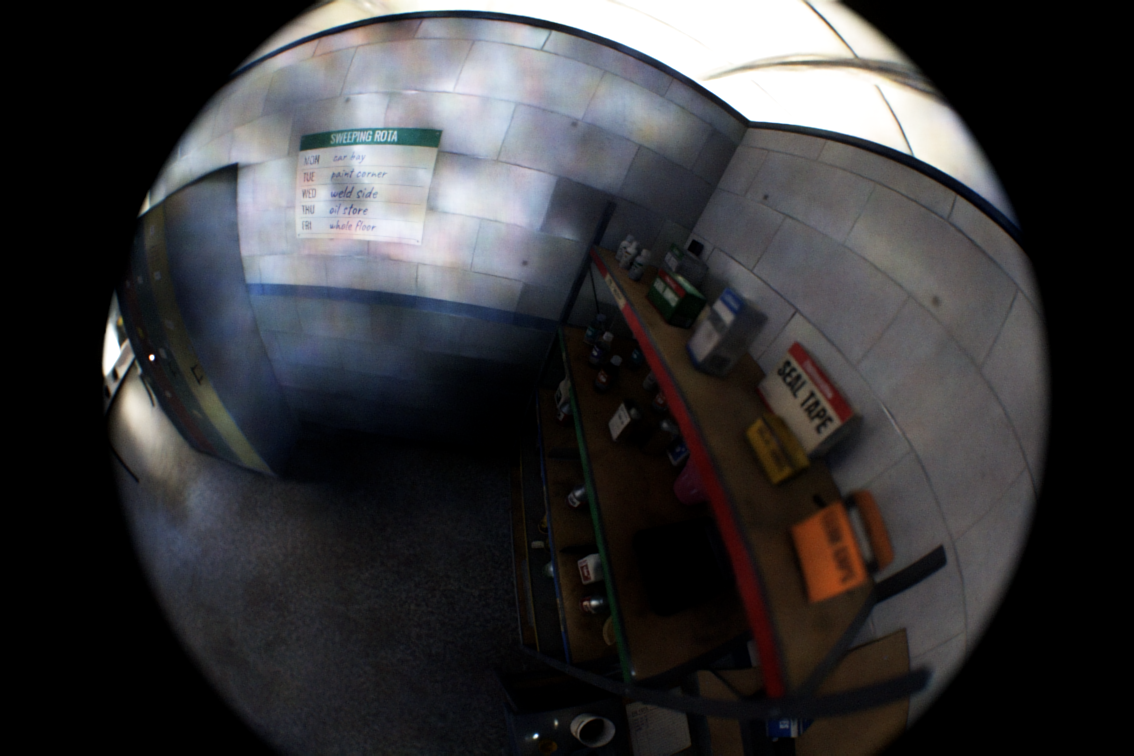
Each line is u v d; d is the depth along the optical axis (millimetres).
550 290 1127
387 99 428
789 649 165
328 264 800
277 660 402
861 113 616
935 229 176
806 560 240
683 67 1589
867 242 360
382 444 1665
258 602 570
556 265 1048
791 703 109
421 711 659
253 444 869
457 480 1729
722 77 1258
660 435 717
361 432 1571
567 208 883
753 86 1324
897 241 283
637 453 765
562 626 670
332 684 522
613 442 763
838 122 974
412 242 850
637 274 713
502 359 1356
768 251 651
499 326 1215
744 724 234
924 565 172
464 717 722
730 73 1154
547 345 1338
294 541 966
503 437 1833
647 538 584
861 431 396
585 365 961
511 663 1053
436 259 932
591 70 499
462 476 1763
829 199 431
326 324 988
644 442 762
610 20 1009
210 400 572
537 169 761
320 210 626
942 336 218
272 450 1059
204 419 622
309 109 304
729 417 418
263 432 971
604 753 347
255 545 778
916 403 279
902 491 280
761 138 593
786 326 606
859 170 314
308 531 1057
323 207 623
